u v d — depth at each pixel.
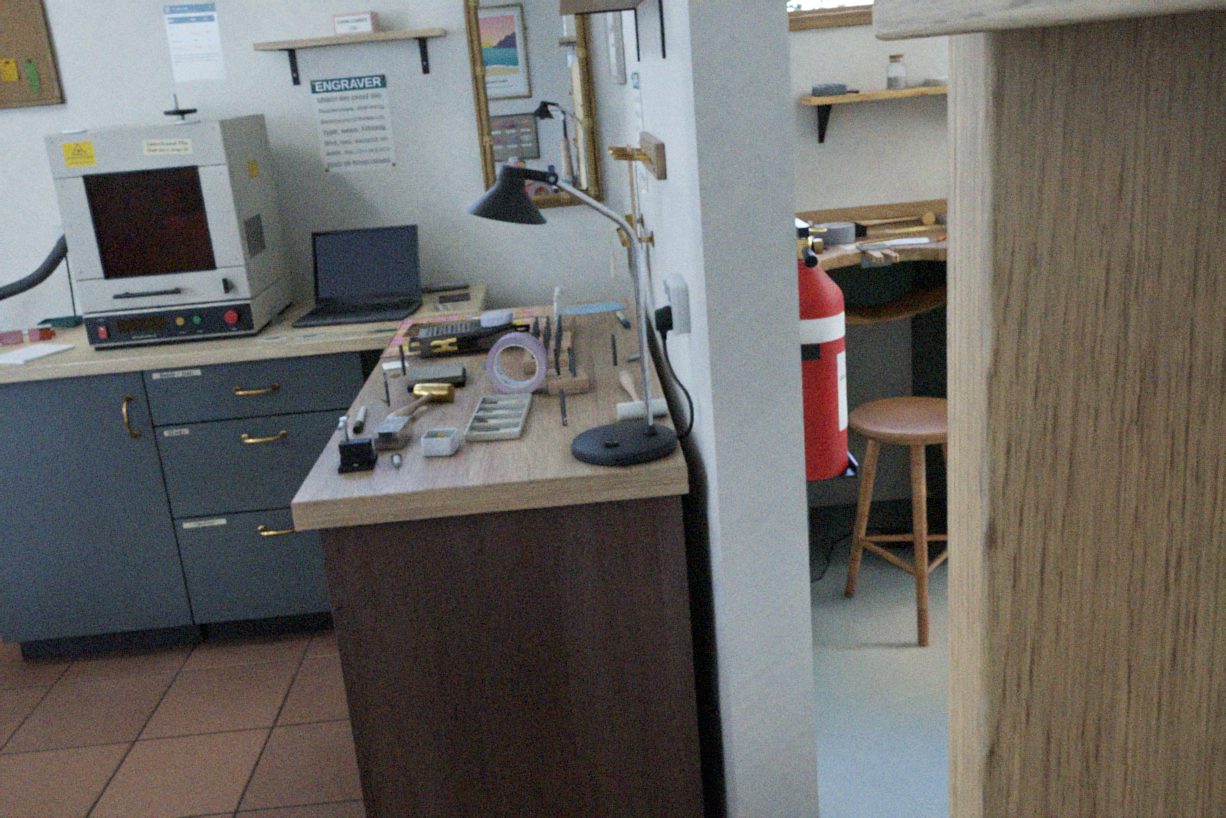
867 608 3.087
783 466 1.540
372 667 1.731
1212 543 0.225
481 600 1.708
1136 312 0.212
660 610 1.725
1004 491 0.220
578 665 1.745
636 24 2.222
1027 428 0.217
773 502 1.554
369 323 3.081
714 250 1.455
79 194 2.914
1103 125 0.202
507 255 3.527
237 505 3.060
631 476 1.642
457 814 1.809
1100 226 0.207
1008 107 0.200
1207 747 0.238
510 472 1.675
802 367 1.764
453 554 1.685
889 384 3.695
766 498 1.552
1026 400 0.215
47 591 3.105
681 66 1.506
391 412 2.038
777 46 1.389
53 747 2.767
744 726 1.649
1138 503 0.222
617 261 3.546
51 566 3.086
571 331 2.505
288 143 3.407
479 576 1.697
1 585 3.095
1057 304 0.210
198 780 2.578
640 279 1.659
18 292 3.327
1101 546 0.224
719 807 2.016
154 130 2.878
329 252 3.301
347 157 3.422
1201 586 0.228
